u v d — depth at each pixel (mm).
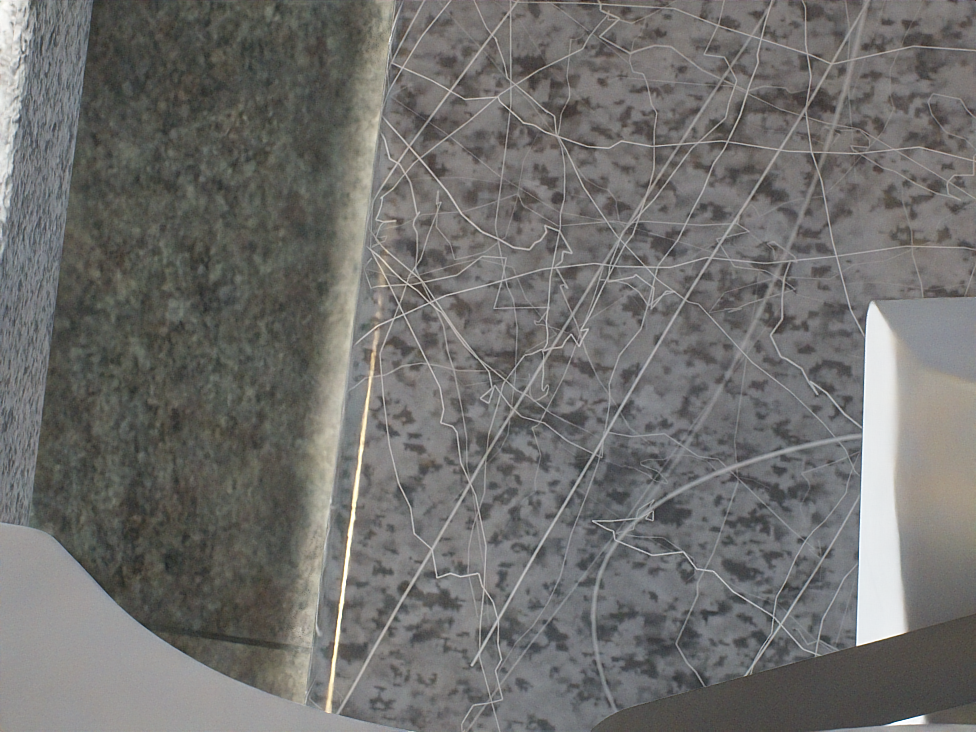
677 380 260
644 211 260
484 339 262
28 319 602
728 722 143
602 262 261
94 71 1027
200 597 1027
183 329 1025
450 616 264
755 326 259
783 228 258
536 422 262
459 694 264
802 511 259
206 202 1022
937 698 134
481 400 263
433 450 264
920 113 256
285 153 1018
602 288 261
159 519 1029
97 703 132
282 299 1019
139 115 1025
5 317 584
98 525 1032
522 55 261
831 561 258
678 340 260
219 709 130
